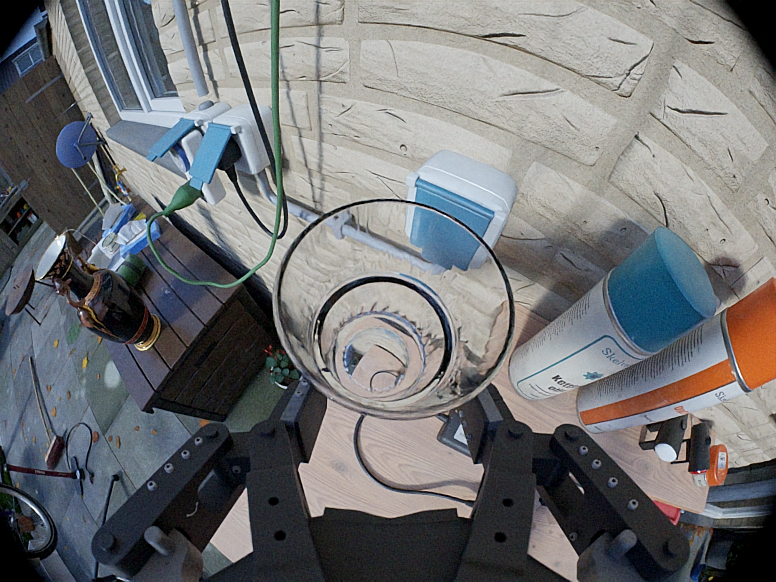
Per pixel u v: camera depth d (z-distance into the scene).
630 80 0.082
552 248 0.221
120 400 1.067
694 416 0.201
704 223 0.100
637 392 0.151
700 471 0.118
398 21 0.132
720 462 0.120
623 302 0.113
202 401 0.911
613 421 0.177
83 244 1.727
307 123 0.261
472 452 0.085
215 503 0.056
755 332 0.052
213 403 0.989
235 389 1.116
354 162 0.277
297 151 0.310
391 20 0.133
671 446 0.143
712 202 0.086
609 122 0.112
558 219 0.195
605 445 0.205
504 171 0.194
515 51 0.116
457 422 0.381
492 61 0.128
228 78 0.253
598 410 0.196
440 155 0.200
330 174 0.312
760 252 0.065
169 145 0.252
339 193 0.335
